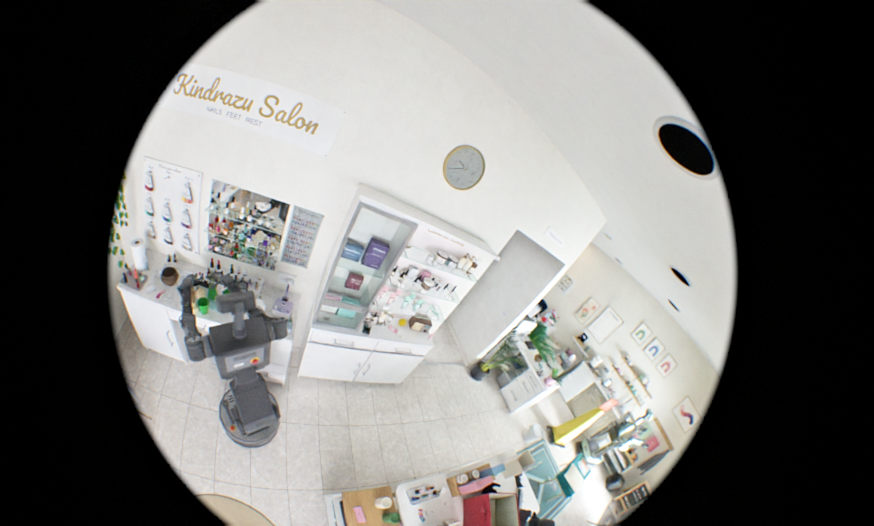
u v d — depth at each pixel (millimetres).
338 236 1485
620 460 2746
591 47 394
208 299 1108
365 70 948
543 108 1074
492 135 1366
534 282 2878
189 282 959
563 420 3552
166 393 1020
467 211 1710
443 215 1679
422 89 1090
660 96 337
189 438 933
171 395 1047
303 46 759
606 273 4430
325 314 1787
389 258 1606
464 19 632
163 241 1054
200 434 1027
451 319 4147
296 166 1177
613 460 2735
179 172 871
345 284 1693
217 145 913
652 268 2059
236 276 1377
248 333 864
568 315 5049
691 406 1953
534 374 2971
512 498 1081
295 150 1117
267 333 928
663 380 2700
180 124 716
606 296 4318
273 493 1056
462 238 1592
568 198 1883
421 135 1271
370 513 884
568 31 394
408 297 1898
